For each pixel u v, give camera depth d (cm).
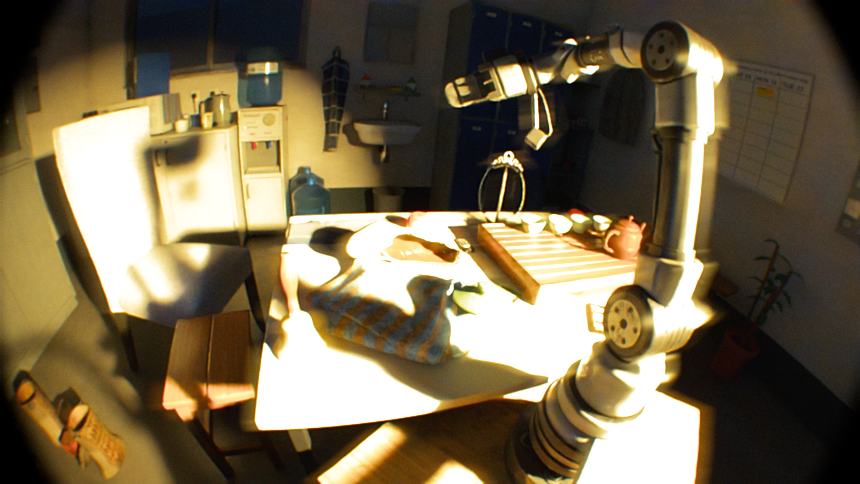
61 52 102.8
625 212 245.0
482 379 43.9
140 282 86.5
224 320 84.9
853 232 73.3
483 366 46.2
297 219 85.4
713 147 159.1
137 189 93.3
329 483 34.6
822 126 84.1
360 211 278.1
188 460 76.8
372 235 65.5
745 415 106.0
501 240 75.6
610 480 24.7
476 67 204.6
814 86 82.6
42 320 86.3
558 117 240.2
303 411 35.3
